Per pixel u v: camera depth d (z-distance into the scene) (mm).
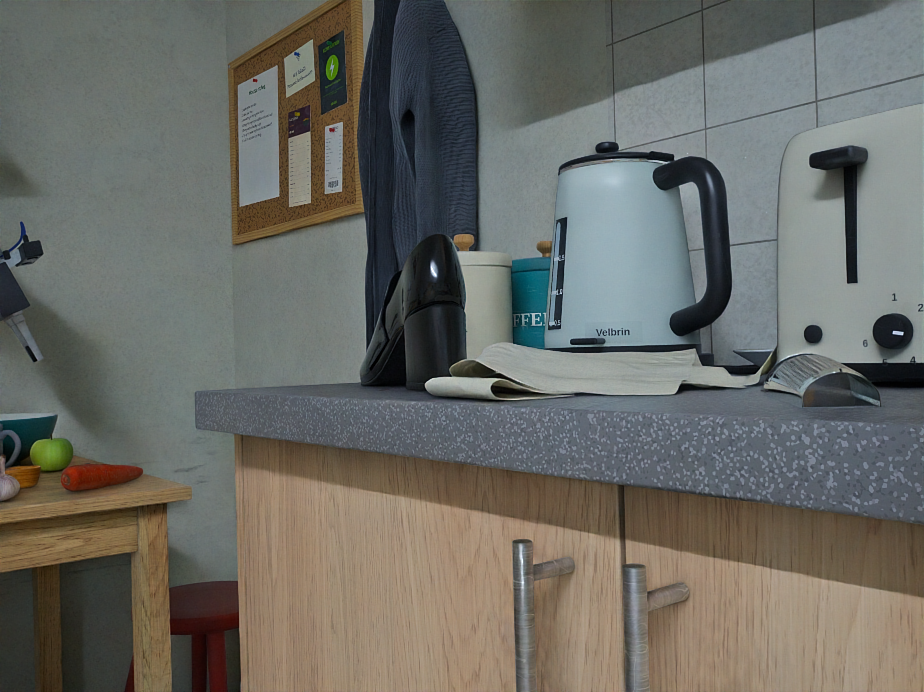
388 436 626
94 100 2081
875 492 356
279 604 847
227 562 2261
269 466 857
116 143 2111
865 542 401
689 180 835
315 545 791
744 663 451
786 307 672
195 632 1705
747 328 1108
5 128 1963
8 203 1964
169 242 2185
